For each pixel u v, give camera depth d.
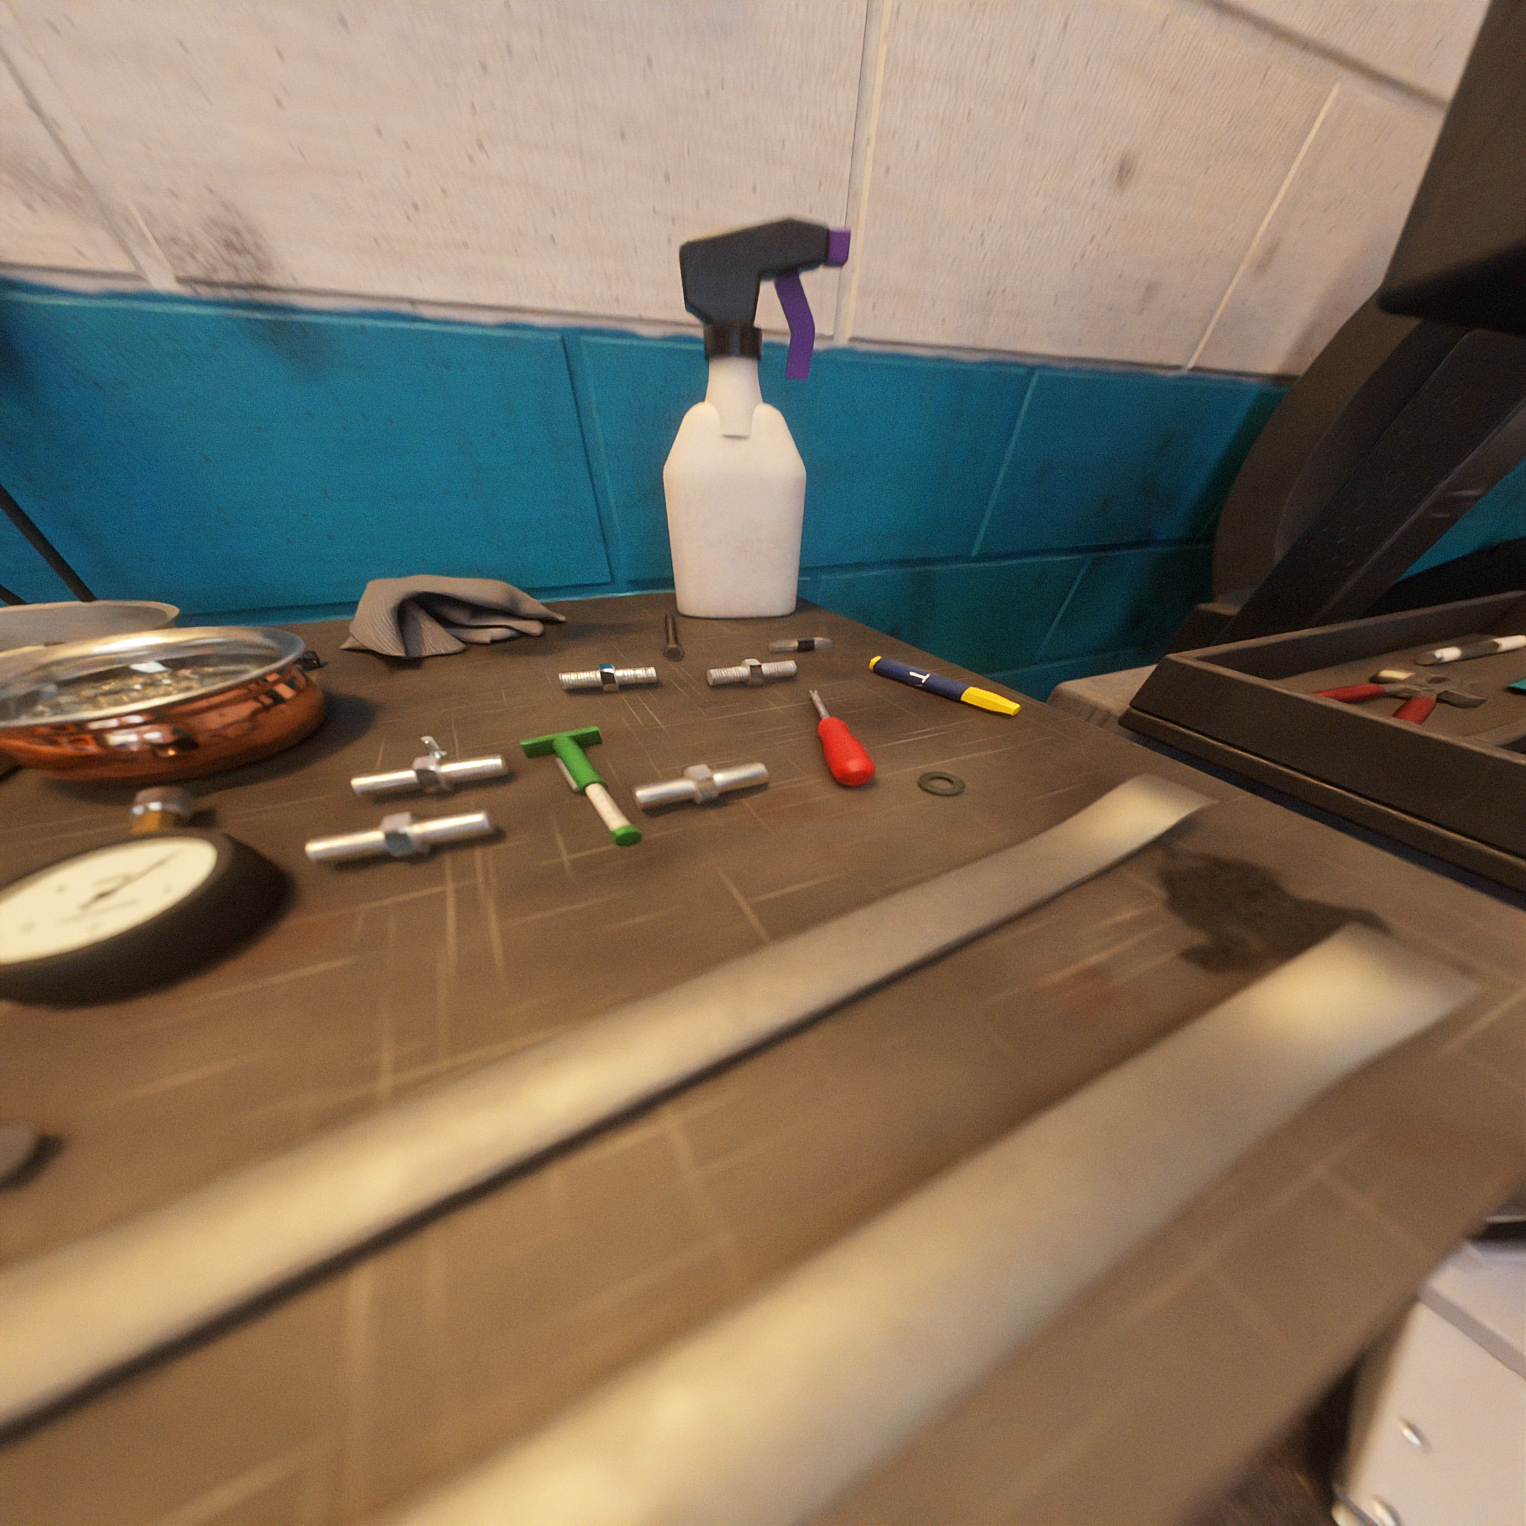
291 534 0.390
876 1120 0.113
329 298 0.317
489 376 0.367
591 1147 0.108
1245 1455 0.076
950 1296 0.082
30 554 0.347
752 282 0.284
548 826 0.197
